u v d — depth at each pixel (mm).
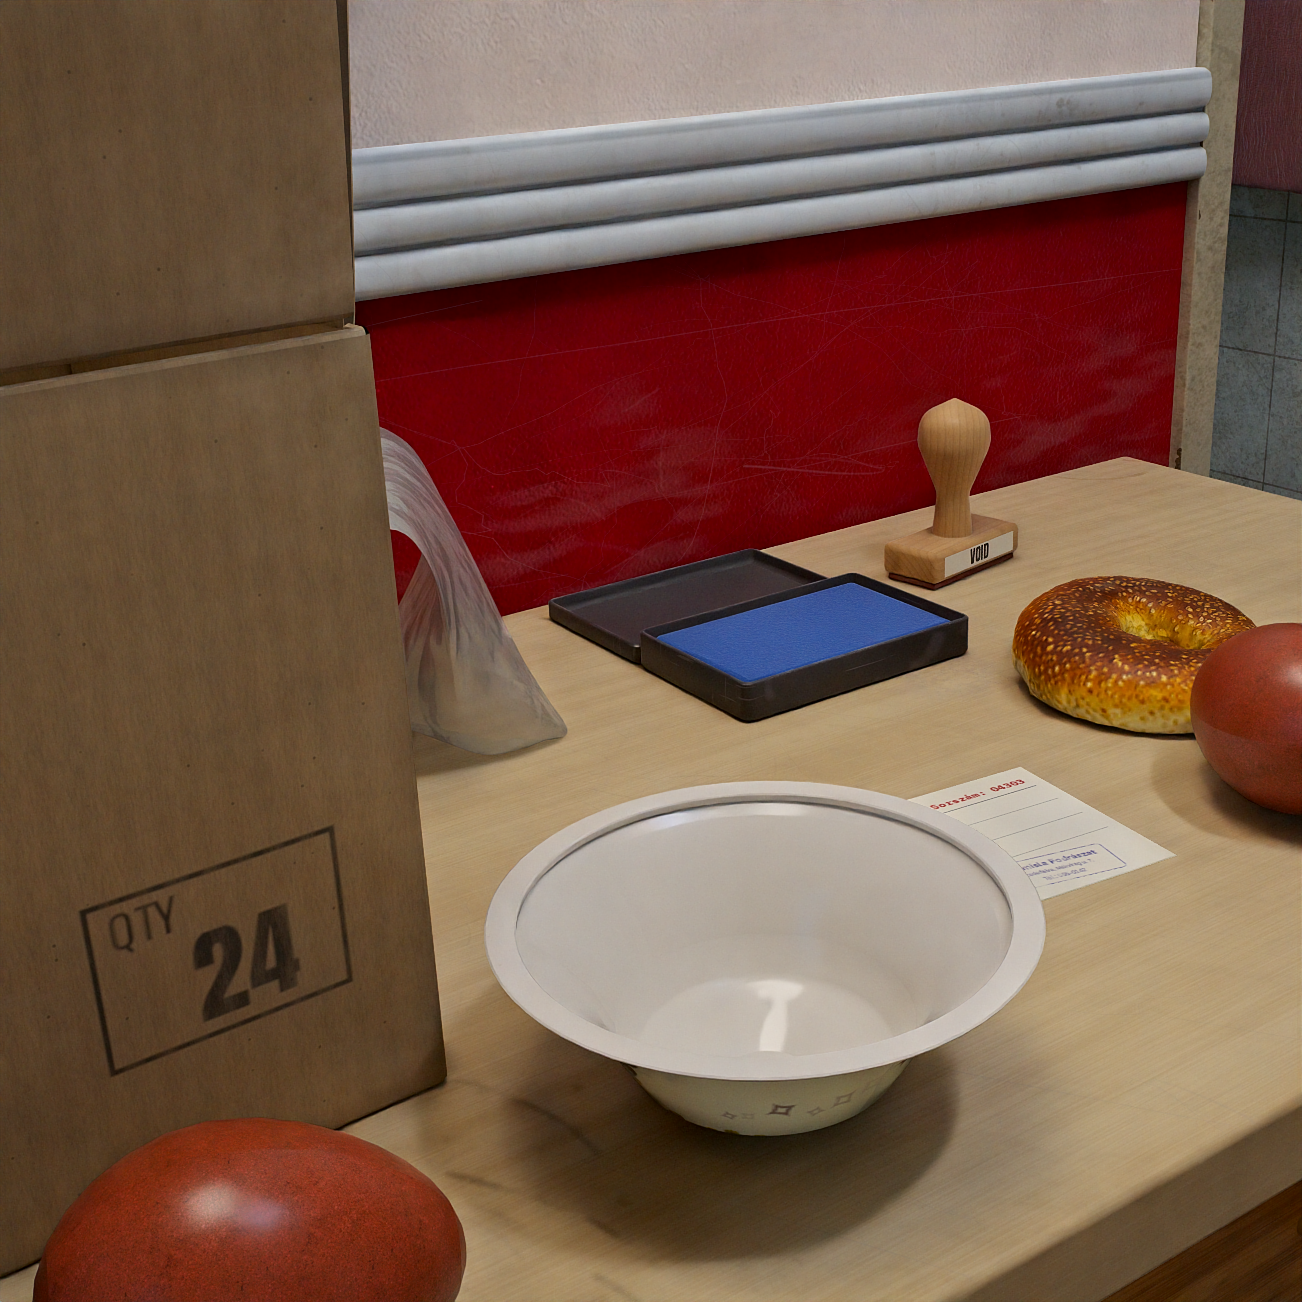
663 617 726
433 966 417
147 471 341
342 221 349
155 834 363
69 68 306
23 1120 362
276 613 366
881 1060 349
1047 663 618
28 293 316
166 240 328
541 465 760
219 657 361
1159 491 874
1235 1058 426
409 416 717
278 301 347
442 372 720
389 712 390
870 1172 392
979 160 835
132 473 339
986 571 772
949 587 754
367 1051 412
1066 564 776
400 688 390
